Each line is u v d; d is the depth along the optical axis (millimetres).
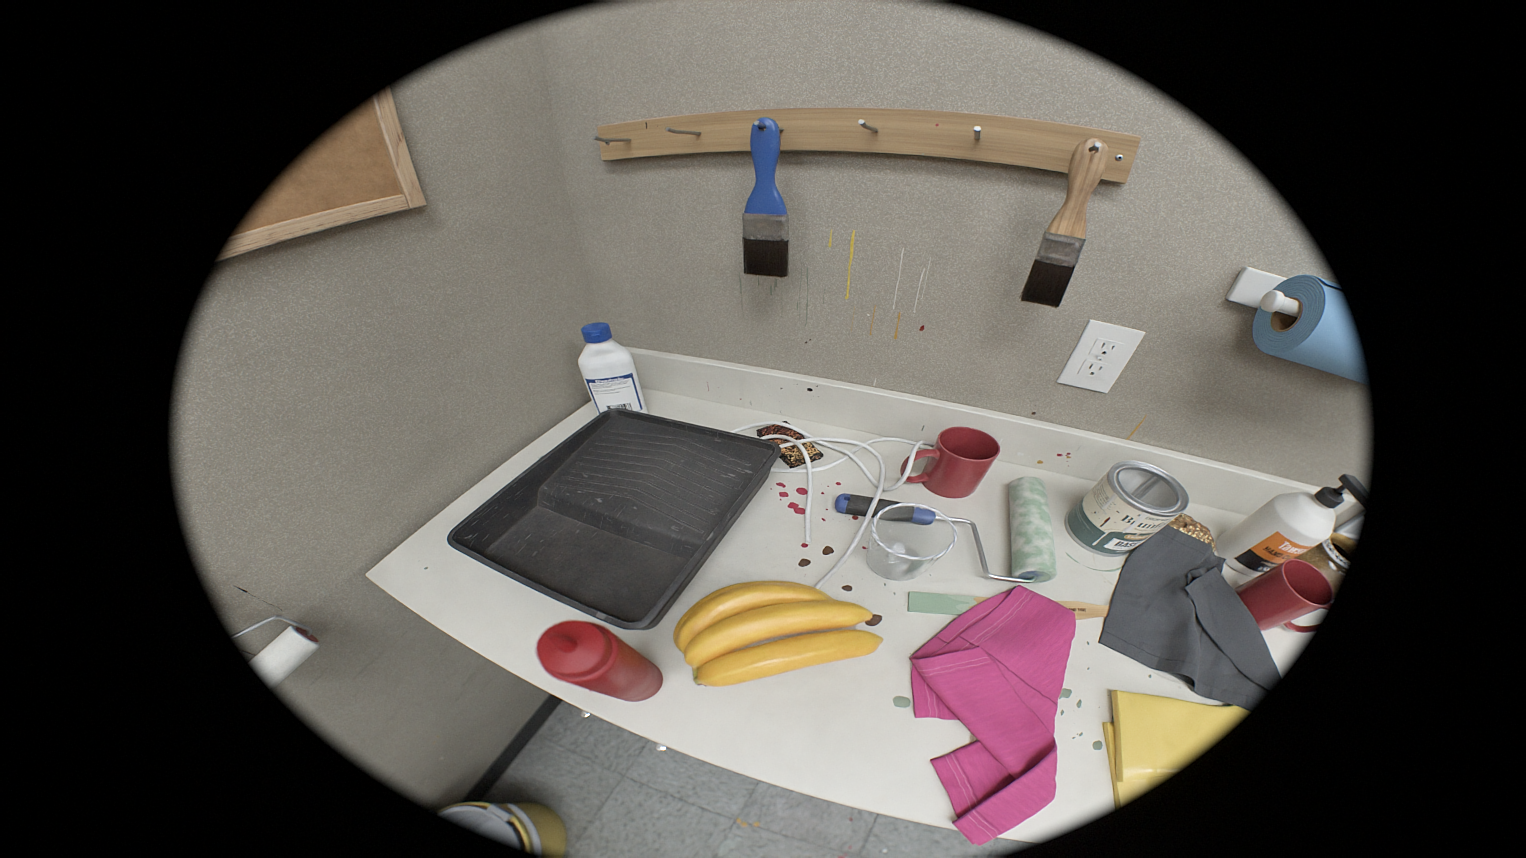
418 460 501
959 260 453
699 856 647
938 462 542
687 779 822
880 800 263
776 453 562
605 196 535
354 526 430
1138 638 371
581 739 895
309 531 375
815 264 524
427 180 362
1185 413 469
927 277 484
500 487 584
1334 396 351
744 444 596
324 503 389
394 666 503
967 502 564
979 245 430
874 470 620
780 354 659
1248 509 502
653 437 611
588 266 649
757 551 502
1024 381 540
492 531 489
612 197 533
